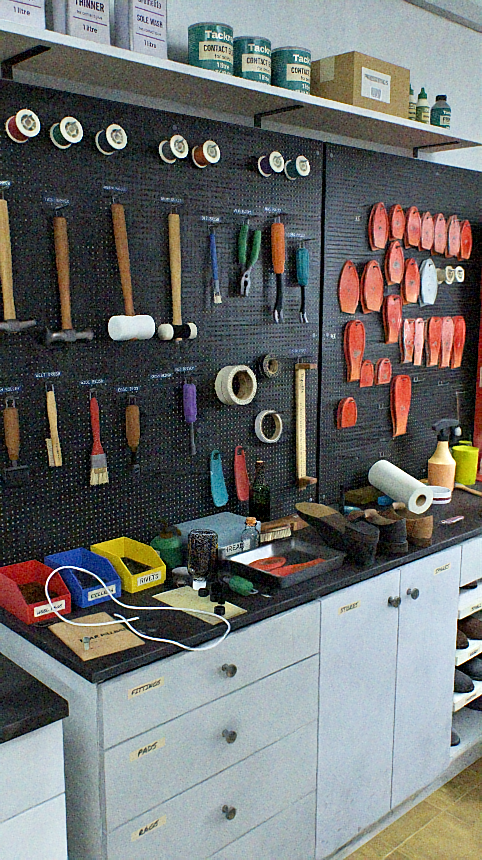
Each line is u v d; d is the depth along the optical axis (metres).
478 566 2.316
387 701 2.081
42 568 1.758
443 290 2.793
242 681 1.688
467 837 2.241
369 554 1.960
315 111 2.051
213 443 2.146
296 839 1.891
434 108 2.482
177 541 1.957
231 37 1.836
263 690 1.739
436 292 2.719
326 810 1.959
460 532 2.242
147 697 1.512
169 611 1.686
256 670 1.714
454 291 2.841
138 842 1.546
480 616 2.613
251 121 2.126
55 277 1.758
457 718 2.600
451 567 2.213
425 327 2.742
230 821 1.722
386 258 2.537
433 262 2.730
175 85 1.793
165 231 1.945
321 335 2.391
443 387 2.877
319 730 1.896
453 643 2.276
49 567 1.734
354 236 2.429
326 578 1.882
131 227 1.876
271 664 1.745
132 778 1.513
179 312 1.973
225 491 2.170
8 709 1.292
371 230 2.471
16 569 1.757
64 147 1.718
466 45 2.744
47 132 1.700
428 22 2.585
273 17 2.130
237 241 2.108
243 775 1.731
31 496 1.790
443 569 2.184
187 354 2.043
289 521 2.211
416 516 2.180
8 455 1.738
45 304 1.753
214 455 2.154
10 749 1.278
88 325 1.832
